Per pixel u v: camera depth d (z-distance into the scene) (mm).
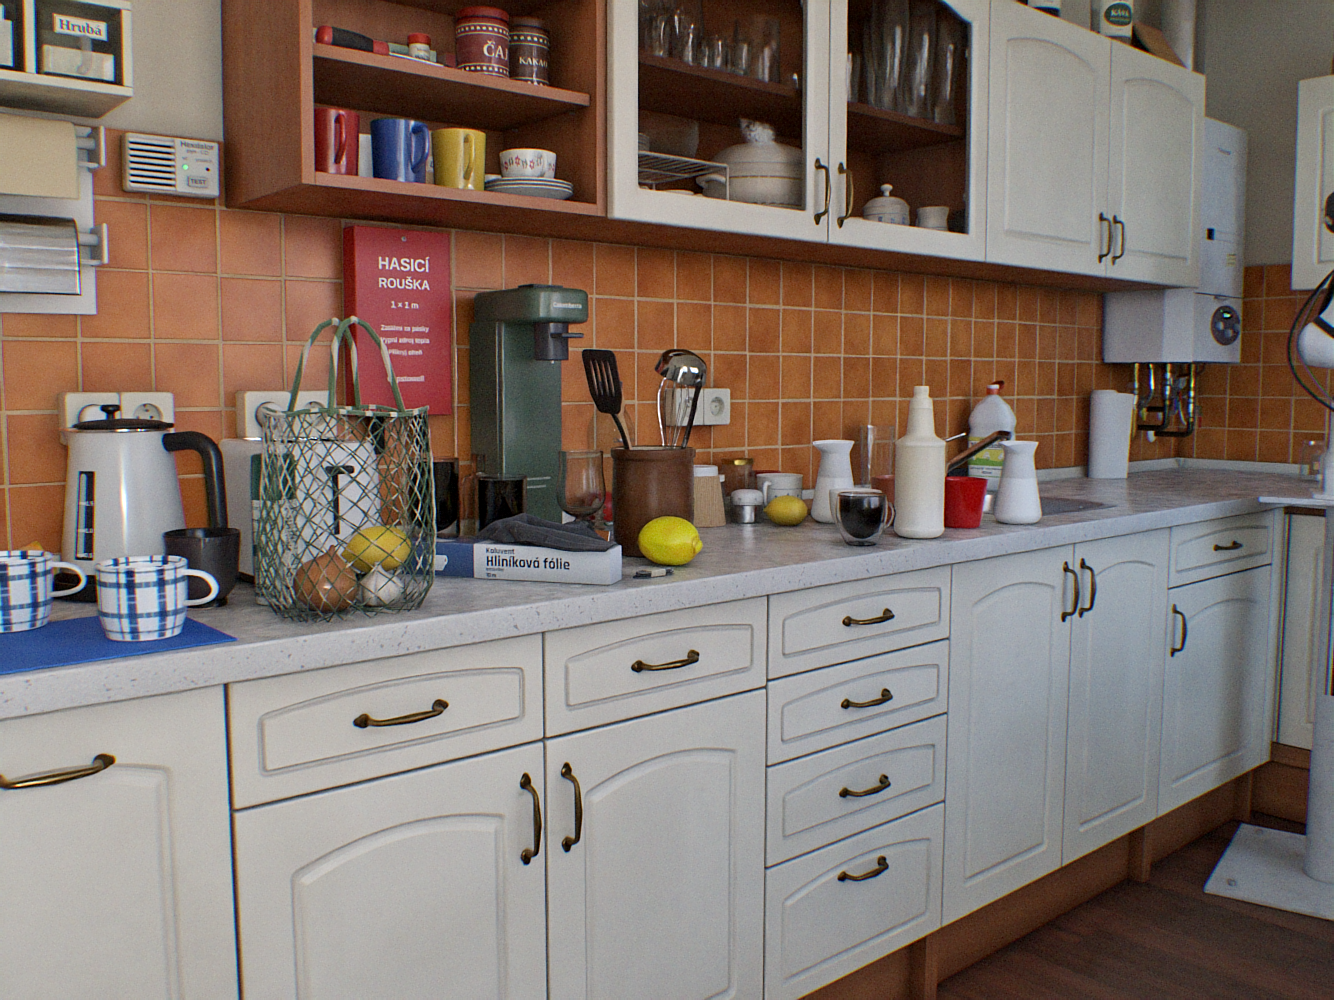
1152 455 3637
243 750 1228
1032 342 3154
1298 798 2969
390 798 1346
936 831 2053
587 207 1822
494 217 1850
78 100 1506
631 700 1574
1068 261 2694
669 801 1632
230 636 1230
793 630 1773
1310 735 2931
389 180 1602
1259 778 3043
